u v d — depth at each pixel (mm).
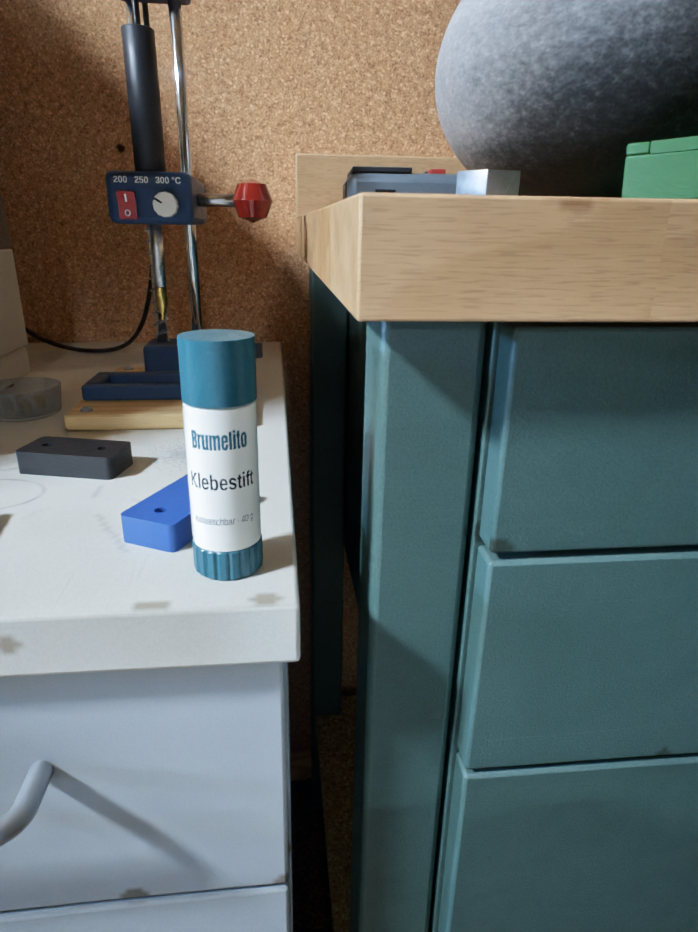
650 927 379
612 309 217
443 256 205
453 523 287
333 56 714
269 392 564
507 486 263
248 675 271
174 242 767
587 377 249
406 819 352
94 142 721
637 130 342
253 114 727
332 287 295
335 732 932
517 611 286
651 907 373
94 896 309
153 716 274
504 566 277
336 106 732
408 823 353
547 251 208
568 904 364
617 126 341
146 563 276
